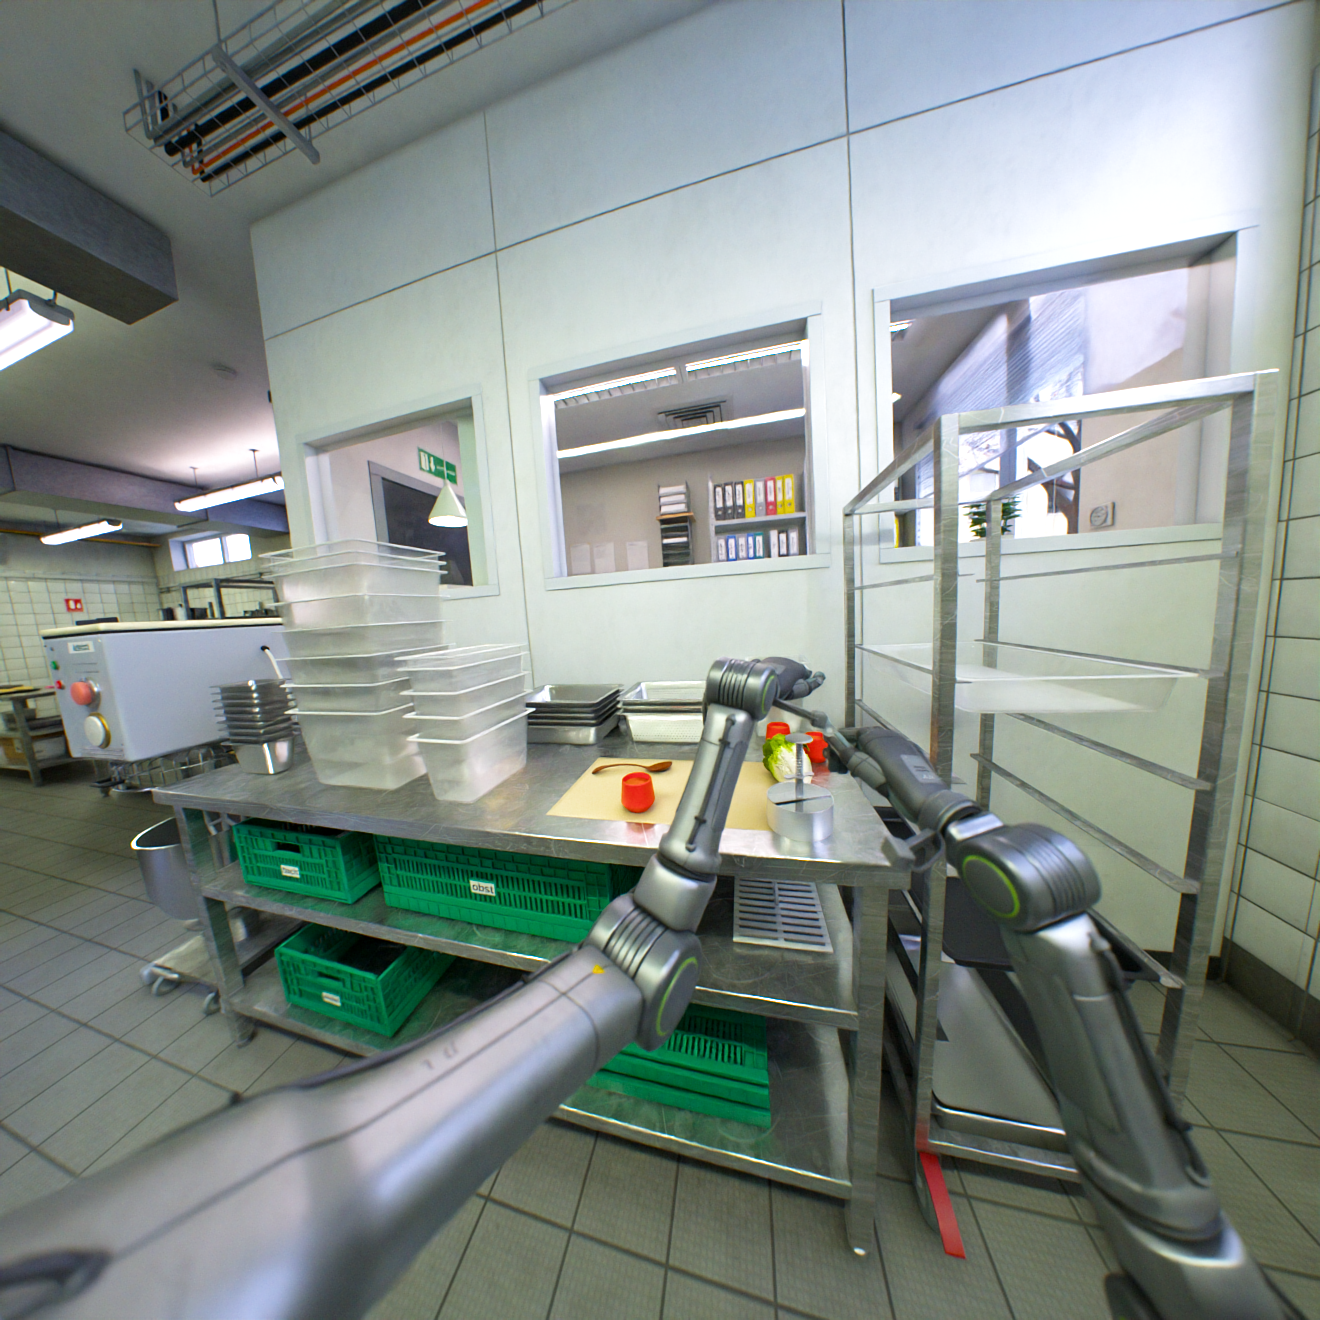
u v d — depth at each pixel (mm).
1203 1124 751
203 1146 151
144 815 2544
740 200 1086
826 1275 620
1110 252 895
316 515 1644
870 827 601
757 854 558
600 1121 733
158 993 1193
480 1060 228
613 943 359
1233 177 825
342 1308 139
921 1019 642
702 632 1281
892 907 1135
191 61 973
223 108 1166
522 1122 220
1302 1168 676
